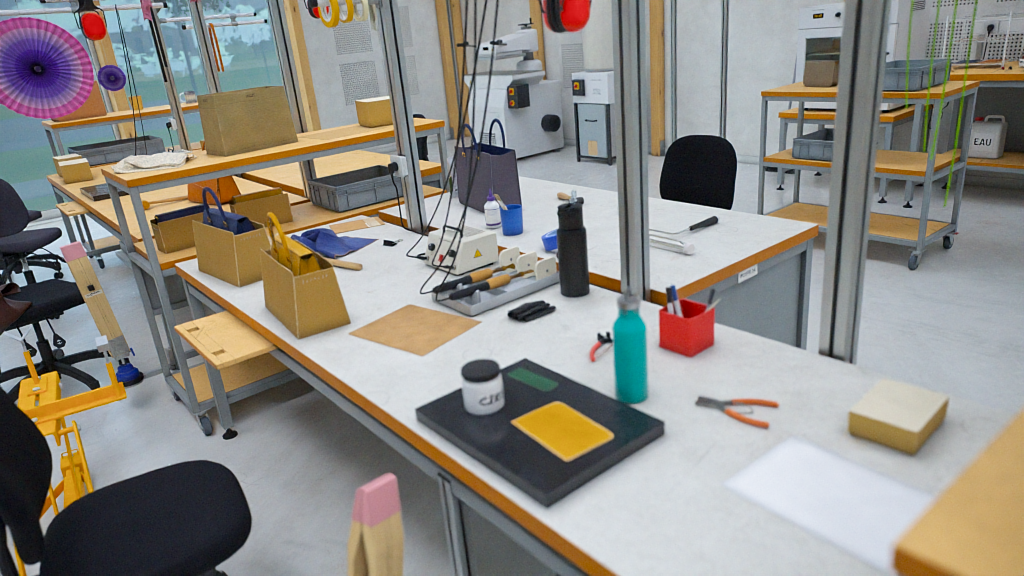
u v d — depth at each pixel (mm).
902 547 573
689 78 7034
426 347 1782
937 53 5317
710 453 1261
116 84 3973
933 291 3652
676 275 2093
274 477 2641
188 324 2219
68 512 1719
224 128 2881
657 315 1838
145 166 2749
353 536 1226
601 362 1622
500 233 2673
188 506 1705
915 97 3682
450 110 9782
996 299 3498
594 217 2759
